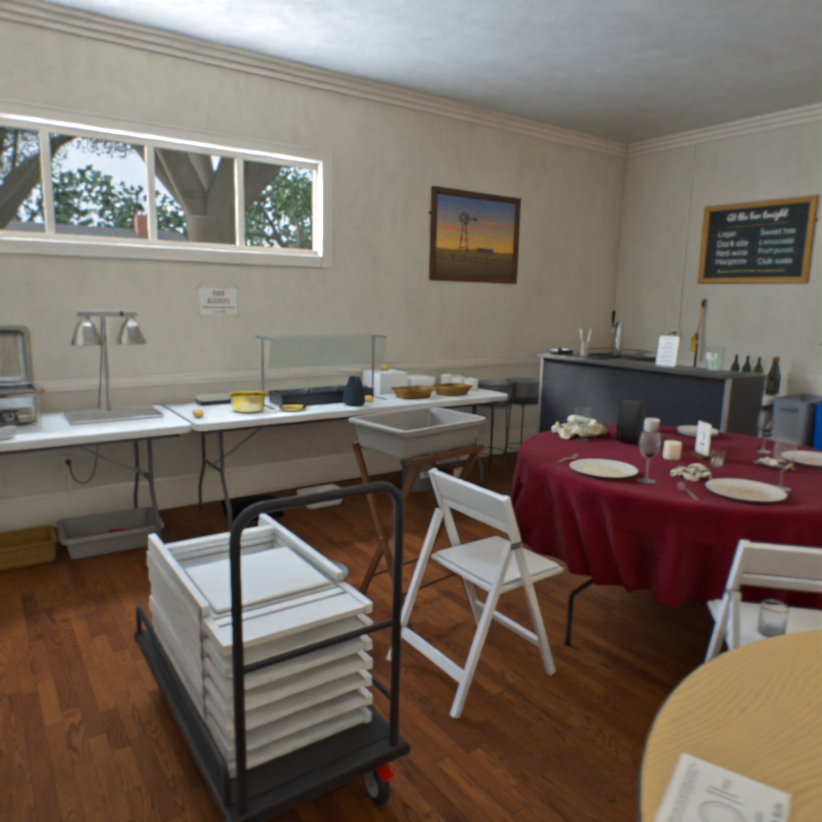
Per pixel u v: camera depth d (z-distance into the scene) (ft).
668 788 3.037
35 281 12.166
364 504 14.837
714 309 19.105
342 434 16.633
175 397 14.030
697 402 12.705
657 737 3.404
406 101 16.063
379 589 10.532
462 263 17.947
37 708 7.318
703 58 13.360
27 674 7.965
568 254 20.386
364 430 9.299
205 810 5.925
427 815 5.927
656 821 2.840
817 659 4.183
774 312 17.675
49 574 10.805
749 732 3.455
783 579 6.113
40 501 12.779
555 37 12.488
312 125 14.833
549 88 15.519
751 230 17.966
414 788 6.254
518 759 6.680
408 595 8.468
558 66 14.040
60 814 5.831
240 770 4.983
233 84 13.673
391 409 14.125
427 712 7.417
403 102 16.032
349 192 15.648
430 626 9.375
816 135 16.420
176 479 14.301
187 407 13.375
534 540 9.001
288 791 5.314
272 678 5.516
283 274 15.010
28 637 8.820
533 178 19.019
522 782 6.359
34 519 12.768
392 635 5.692
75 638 8.827
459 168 17.419
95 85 12.212
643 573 7.853
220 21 12.059
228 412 12.906
